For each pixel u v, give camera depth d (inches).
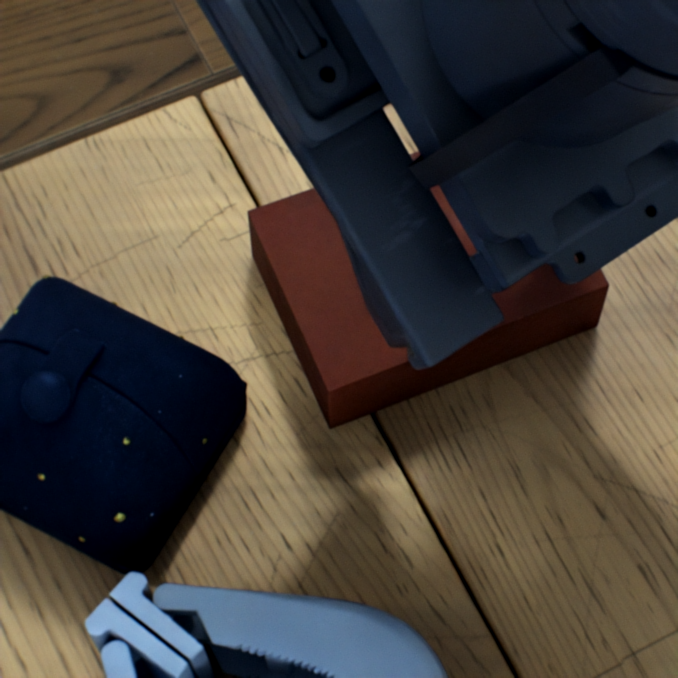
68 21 58.28
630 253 19.30
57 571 17.25
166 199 19.23
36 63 57.44
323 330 17.53
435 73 13.07
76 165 19.35
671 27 10.59
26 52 57.61
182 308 18.64
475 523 17.76
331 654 15.84
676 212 14.01
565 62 11.70
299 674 16.70
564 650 17.23
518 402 18.40
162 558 17.38
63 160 19.37
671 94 11.79
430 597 17.38
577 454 18.18
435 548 17.62
